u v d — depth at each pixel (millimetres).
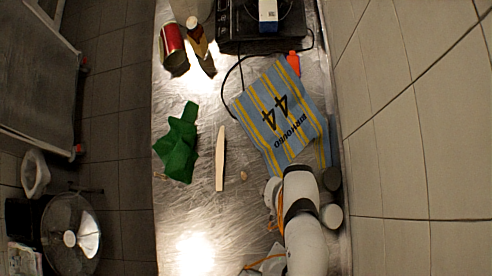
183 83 1001
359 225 737
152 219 1741
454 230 305
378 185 601
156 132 969
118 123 1861
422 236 401
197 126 972
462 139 290
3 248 1100
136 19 2012
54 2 1902
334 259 885
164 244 899
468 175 277
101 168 1801
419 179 416
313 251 417
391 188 532
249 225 911
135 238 1715
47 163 1395
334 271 878
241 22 974
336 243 895
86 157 1816
